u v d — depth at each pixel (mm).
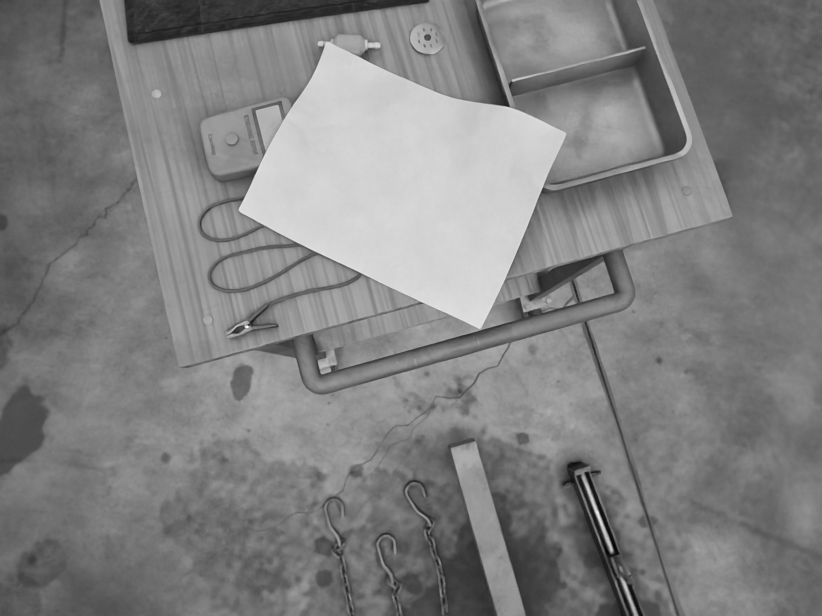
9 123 1397
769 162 1409
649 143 564
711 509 1291
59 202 1370
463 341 567
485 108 541
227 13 574
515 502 1288
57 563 1256
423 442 1304
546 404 1319
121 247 1357
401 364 562
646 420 1317
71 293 1340
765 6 1468
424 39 574
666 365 1335
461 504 1285
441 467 1296
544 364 1332
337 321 536
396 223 549
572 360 1334
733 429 1317
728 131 1418
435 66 573
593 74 566
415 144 550
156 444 1295
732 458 1307
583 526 1282
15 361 1316
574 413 1317
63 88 1411
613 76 573
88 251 1355
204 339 532
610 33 580
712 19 1461
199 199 551
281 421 1306
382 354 1330
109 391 1310
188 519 1273
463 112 553
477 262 544
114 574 1254
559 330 1343
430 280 542
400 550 1270
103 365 1318
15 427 1296
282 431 1303
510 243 535
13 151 1387
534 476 1296
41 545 1261
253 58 572
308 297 539
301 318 536
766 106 1429
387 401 1315
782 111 1428
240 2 576
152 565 1258
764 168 1406
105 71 1419
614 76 573
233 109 564
